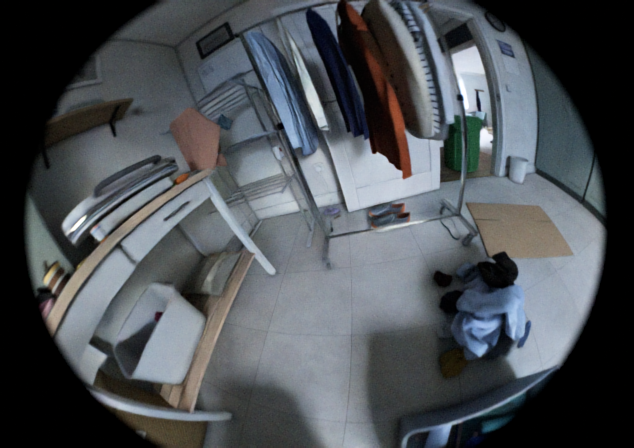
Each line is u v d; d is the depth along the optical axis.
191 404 0.222
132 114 0.506
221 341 0.724
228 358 0.621
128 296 0.481
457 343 0.398
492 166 1.203
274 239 1.499
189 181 0.572
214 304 0.690
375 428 0.215
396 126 0.459
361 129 0.511
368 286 0.828
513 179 0.969
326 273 0.999
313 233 1.396
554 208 0.477
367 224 1.274
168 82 0.701
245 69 0.886
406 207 1.292
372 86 0.479
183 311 0.485
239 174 1.606
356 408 0.321
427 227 1.025
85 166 0.284
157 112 0.707
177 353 0.364
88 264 0.158
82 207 0.176
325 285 0.924
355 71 0.532
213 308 0.668
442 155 2.079
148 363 0.227
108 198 0.275
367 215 1.374
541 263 0.370
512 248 0.567
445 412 0.144
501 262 0.453
